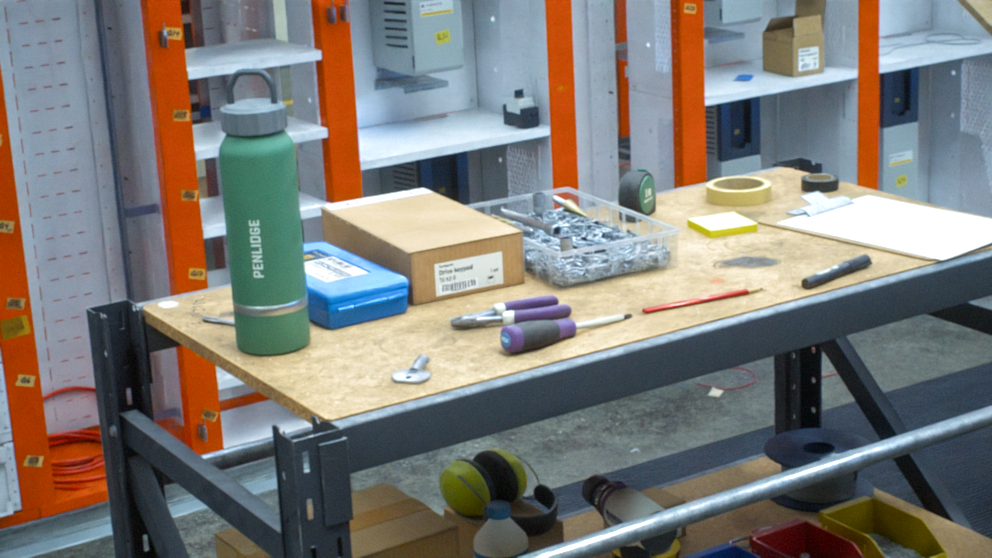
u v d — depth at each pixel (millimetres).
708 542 2893
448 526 2610
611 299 2447
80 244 4382
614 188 5186
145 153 4315
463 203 4604
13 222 3877
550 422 4660
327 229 2686
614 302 2434
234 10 4534
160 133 4011
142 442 2488
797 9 5098
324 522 2059
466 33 4751
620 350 2256
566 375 2214
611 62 5087
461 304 2458
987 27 2833
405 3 4427
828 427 4511
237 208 2246
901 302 2489
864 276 2488
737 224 2723
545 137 4577
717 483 3110
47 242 4338
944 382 4762
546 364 2220
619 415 4683
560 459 4426
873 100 5102
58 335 4402
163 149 4021
